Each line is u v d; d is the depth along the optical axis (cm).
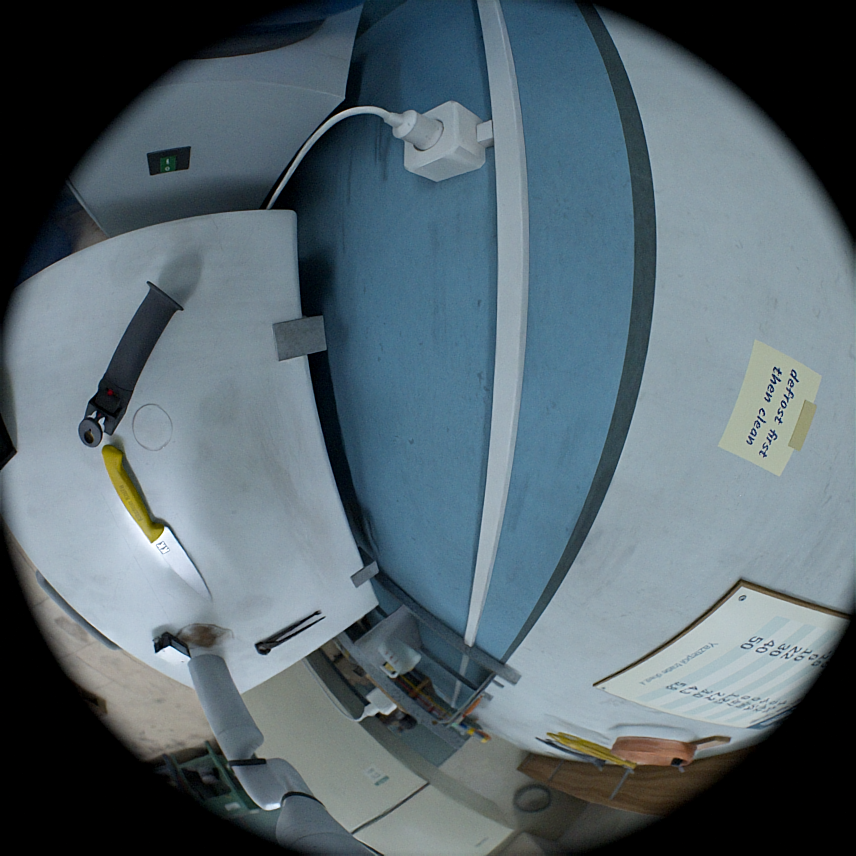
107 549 13.3
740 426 11.8
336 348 47.3
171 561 21.6
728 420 12.6
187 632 22.8
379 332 36.8
